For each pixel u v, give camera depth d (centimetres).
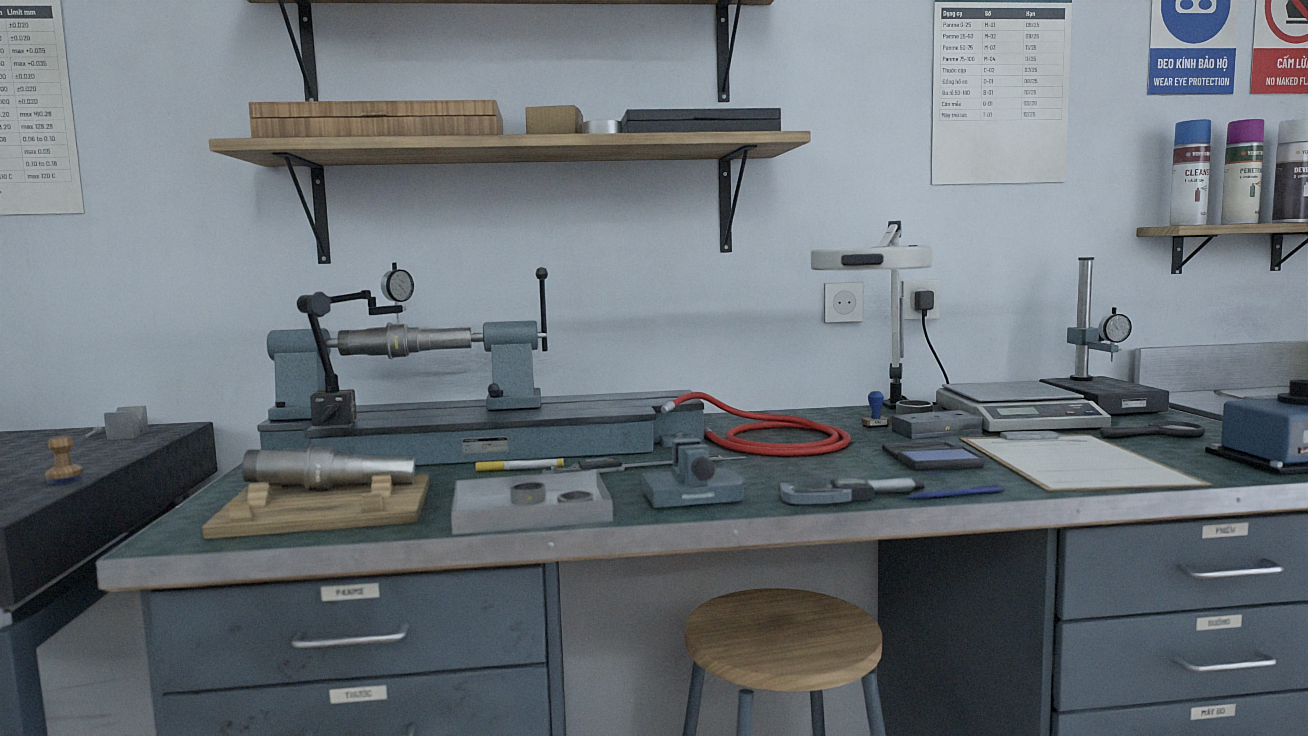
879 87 173.0
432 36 161.9
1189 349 183.4
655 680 184.3
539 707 111.7
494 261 168.7
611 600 180.7
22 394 161.8
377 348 146.5
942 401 170.4
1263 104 183.1
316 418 135.5
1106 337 165.2
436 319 168.9
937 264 179.3
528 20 163.5
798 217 174.6
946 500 112.3
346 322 167.0
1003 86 175.5
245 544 102.7
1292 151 176.2
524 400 147.9
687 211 171.8
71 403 163.0
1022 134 177.3
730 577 183.2
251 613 105.7
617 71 166.7
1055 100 177.1
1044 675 121.5
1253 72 181.5
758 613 134.8
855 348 179.7
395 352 146.9
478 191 166.6
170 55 157.1
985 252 180.2
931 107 174.8
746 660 119.6
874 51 172.0
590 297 171.8
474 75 163.7
